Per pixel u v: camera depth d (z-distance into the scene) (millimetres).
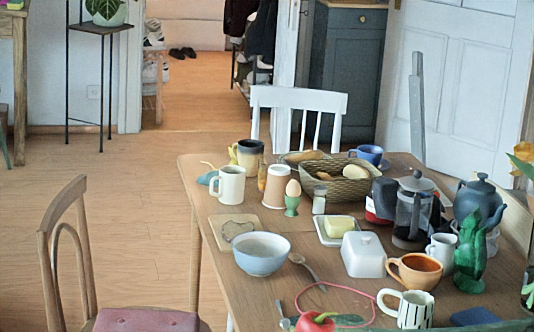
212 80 6737
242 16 5965
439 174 5079
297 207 2563
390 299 2071
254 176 2780
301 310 1993
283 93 3417
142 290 3536
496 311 2051
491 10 4731
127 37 5234
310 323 1800
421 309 1911
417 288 2079
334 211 2554
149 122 5633
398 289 2121
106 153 5029
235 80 6464
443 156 5066
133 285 3570
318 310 1998
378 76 5356
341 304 2032
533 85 4722
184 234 4066
